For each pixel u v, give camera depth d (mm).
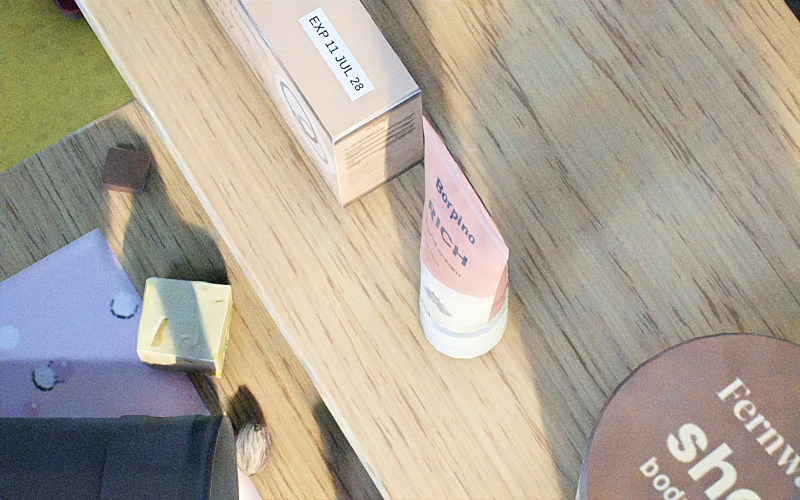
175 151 753
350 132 687
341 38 696
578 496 682
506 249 605
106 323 1280
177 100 759
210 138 754
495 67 758
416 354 728
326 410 1260
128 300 1283
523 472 715
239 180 749
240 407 1262
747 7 762
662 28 761
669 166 745
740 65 756
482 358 727
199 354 1239
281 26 698
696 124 750
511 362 726
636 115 751
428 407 723
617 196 743
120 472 1093
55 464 1100
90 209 1302
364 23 697
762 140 747
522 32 762
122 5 770
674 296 731
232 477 1215
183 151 753
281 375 1267
